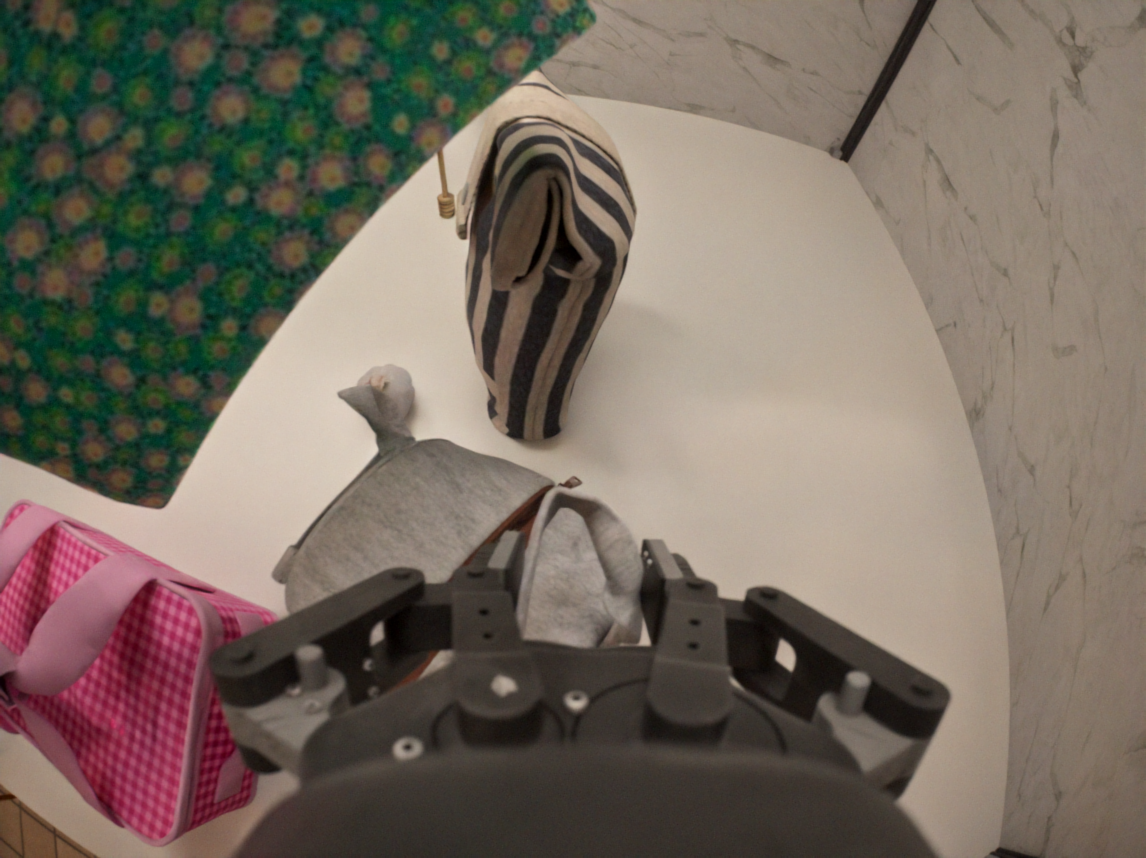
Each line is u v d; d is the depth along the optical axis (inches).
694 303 17.87
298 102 3.25
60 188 2.21
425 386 15.27
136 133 2.42
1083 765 6.81
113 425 3.91
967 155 14.95
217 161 3.13
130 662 7.25
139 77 2.13
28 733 5.56
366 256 17.66
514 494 8.22
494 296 10.30
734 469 14.93
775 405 16.16
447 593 4.33
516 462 14.42
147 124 2.44
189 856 7.74
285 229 4.02
